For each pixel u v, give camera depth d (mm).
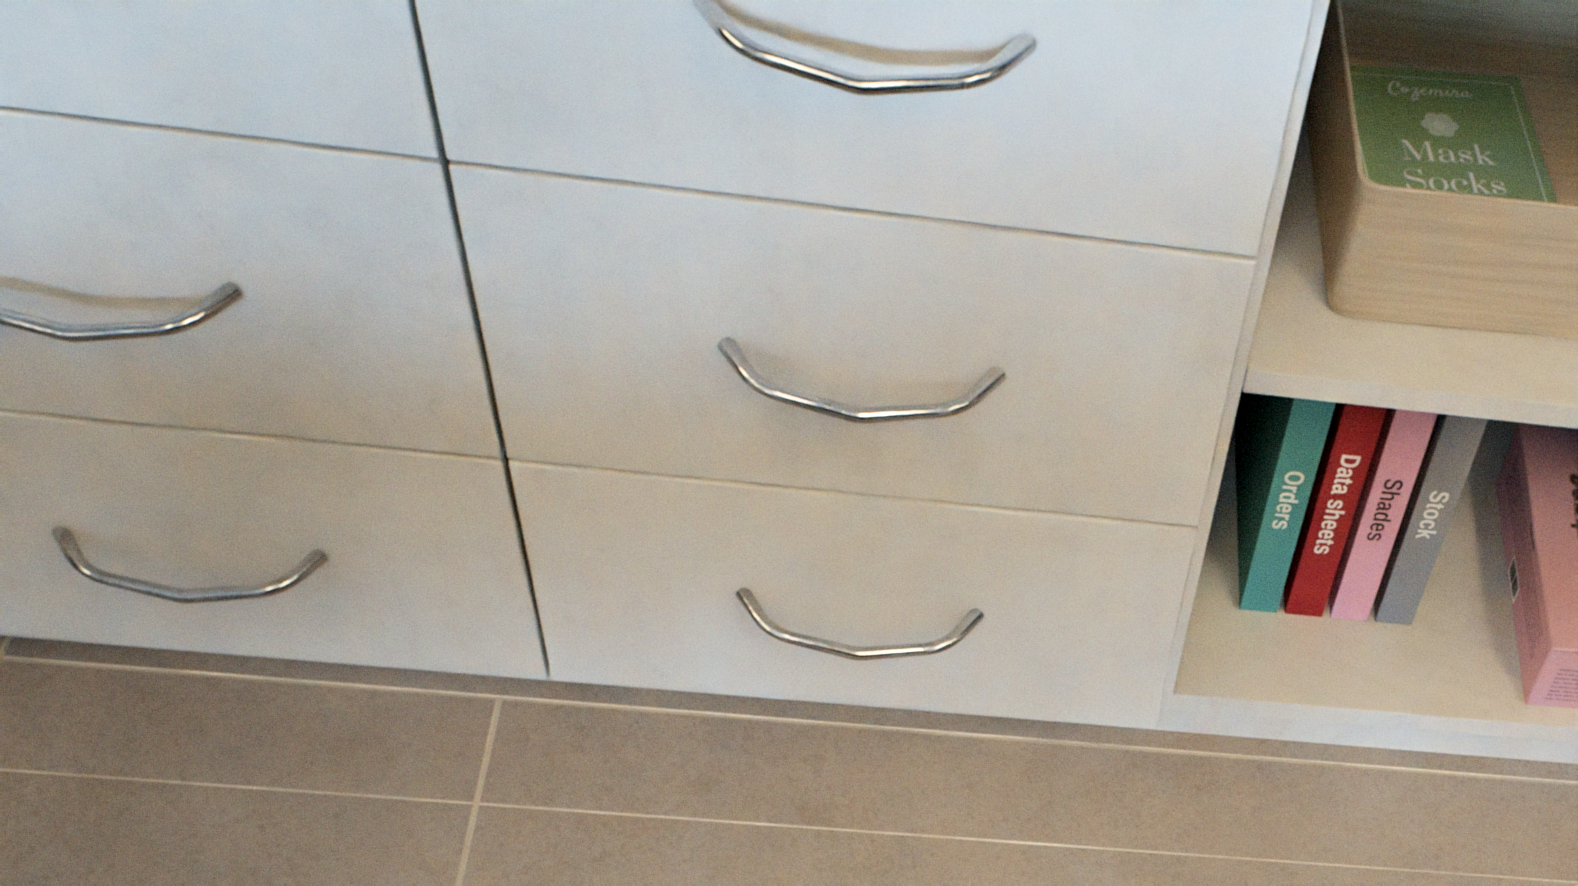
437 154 998
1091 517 1239
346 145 992
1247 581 1448
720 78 965
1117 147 1005
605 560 1257
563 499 1209
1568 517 1489
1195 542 1260
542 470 1188
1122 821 1476
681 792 1424
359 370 1117
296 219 1029
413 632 1312
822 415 1156
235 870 1333
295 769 1380
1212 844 1479
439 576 1266
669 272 1064
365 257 1051
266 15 930
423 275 1062
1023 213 1038
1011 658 1352
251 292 1069
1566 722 1472
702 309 1087
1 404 1132
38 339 1092
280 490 1197
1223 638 1458
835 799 1443
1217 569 1492
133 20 931
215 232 1035
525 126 985
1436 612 1507
